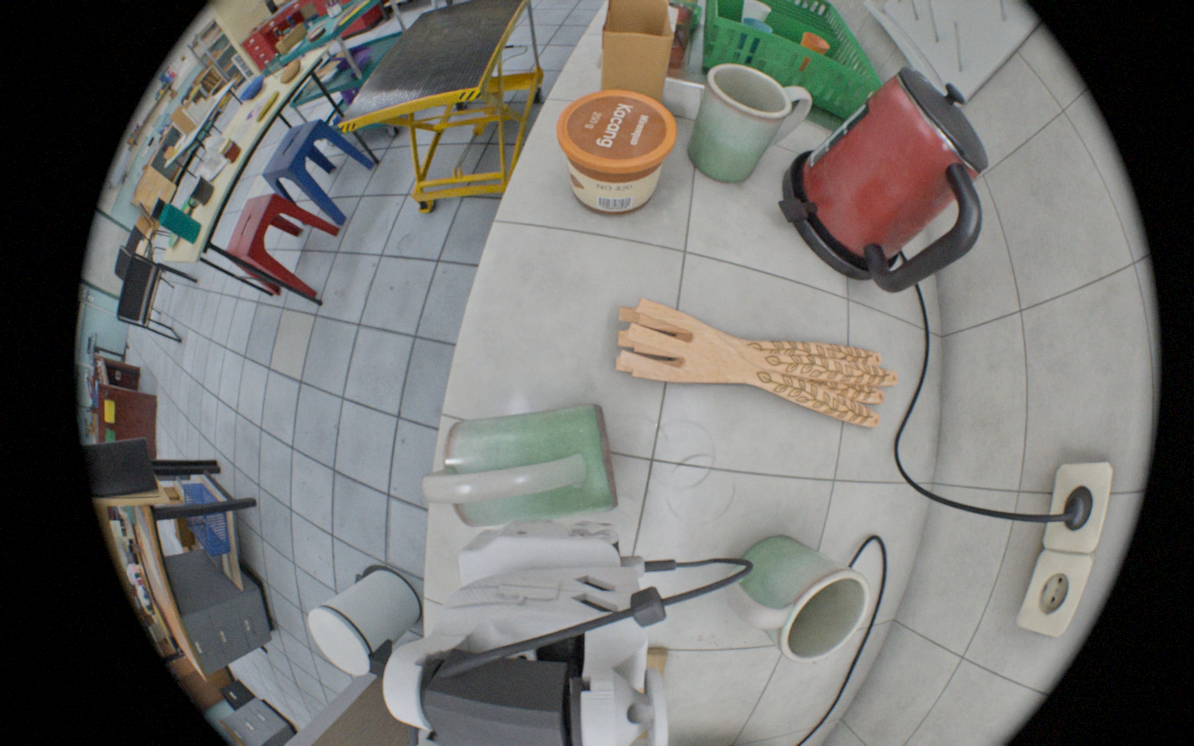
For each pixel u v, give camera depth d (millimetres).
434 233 1226
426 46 662
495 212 1249
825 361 301
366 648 594
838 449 316
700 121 294
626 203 316
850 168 250
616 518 297
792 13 397
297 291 983
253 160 1294
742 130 266
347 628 589
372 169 1272
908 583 288
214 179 453
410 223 1230
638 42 222
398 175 1268
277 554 949
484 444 226
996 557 164
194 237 401
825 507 306
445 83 627
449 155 1290
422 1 1628
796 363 300
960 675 118
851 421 308
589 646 72
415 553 1034
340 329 1147
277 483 1016
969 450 262
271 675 716
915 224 239
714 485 306
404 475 1080
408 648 54
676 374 289
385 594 855
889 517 305
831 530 302
